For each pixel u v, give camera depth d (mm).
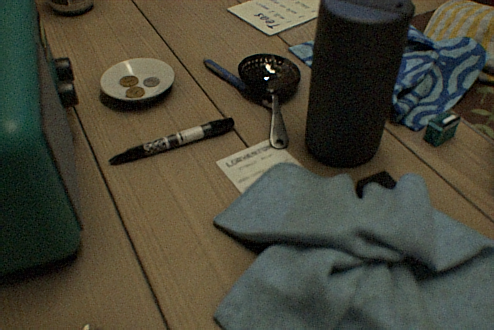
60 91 470
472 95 568
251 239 400
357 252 343
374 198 390
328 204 387
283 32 685
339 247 346
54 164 335
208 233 423
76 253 409
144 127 532
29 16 420
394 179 469
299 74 580
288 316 347
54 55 645
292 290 342
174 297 377
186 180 471
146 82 579
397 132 521
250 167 483
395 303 340
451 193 455
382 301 333
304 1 748
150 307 371
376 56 388
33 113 317
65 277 391
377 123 446
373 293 337
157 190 461
